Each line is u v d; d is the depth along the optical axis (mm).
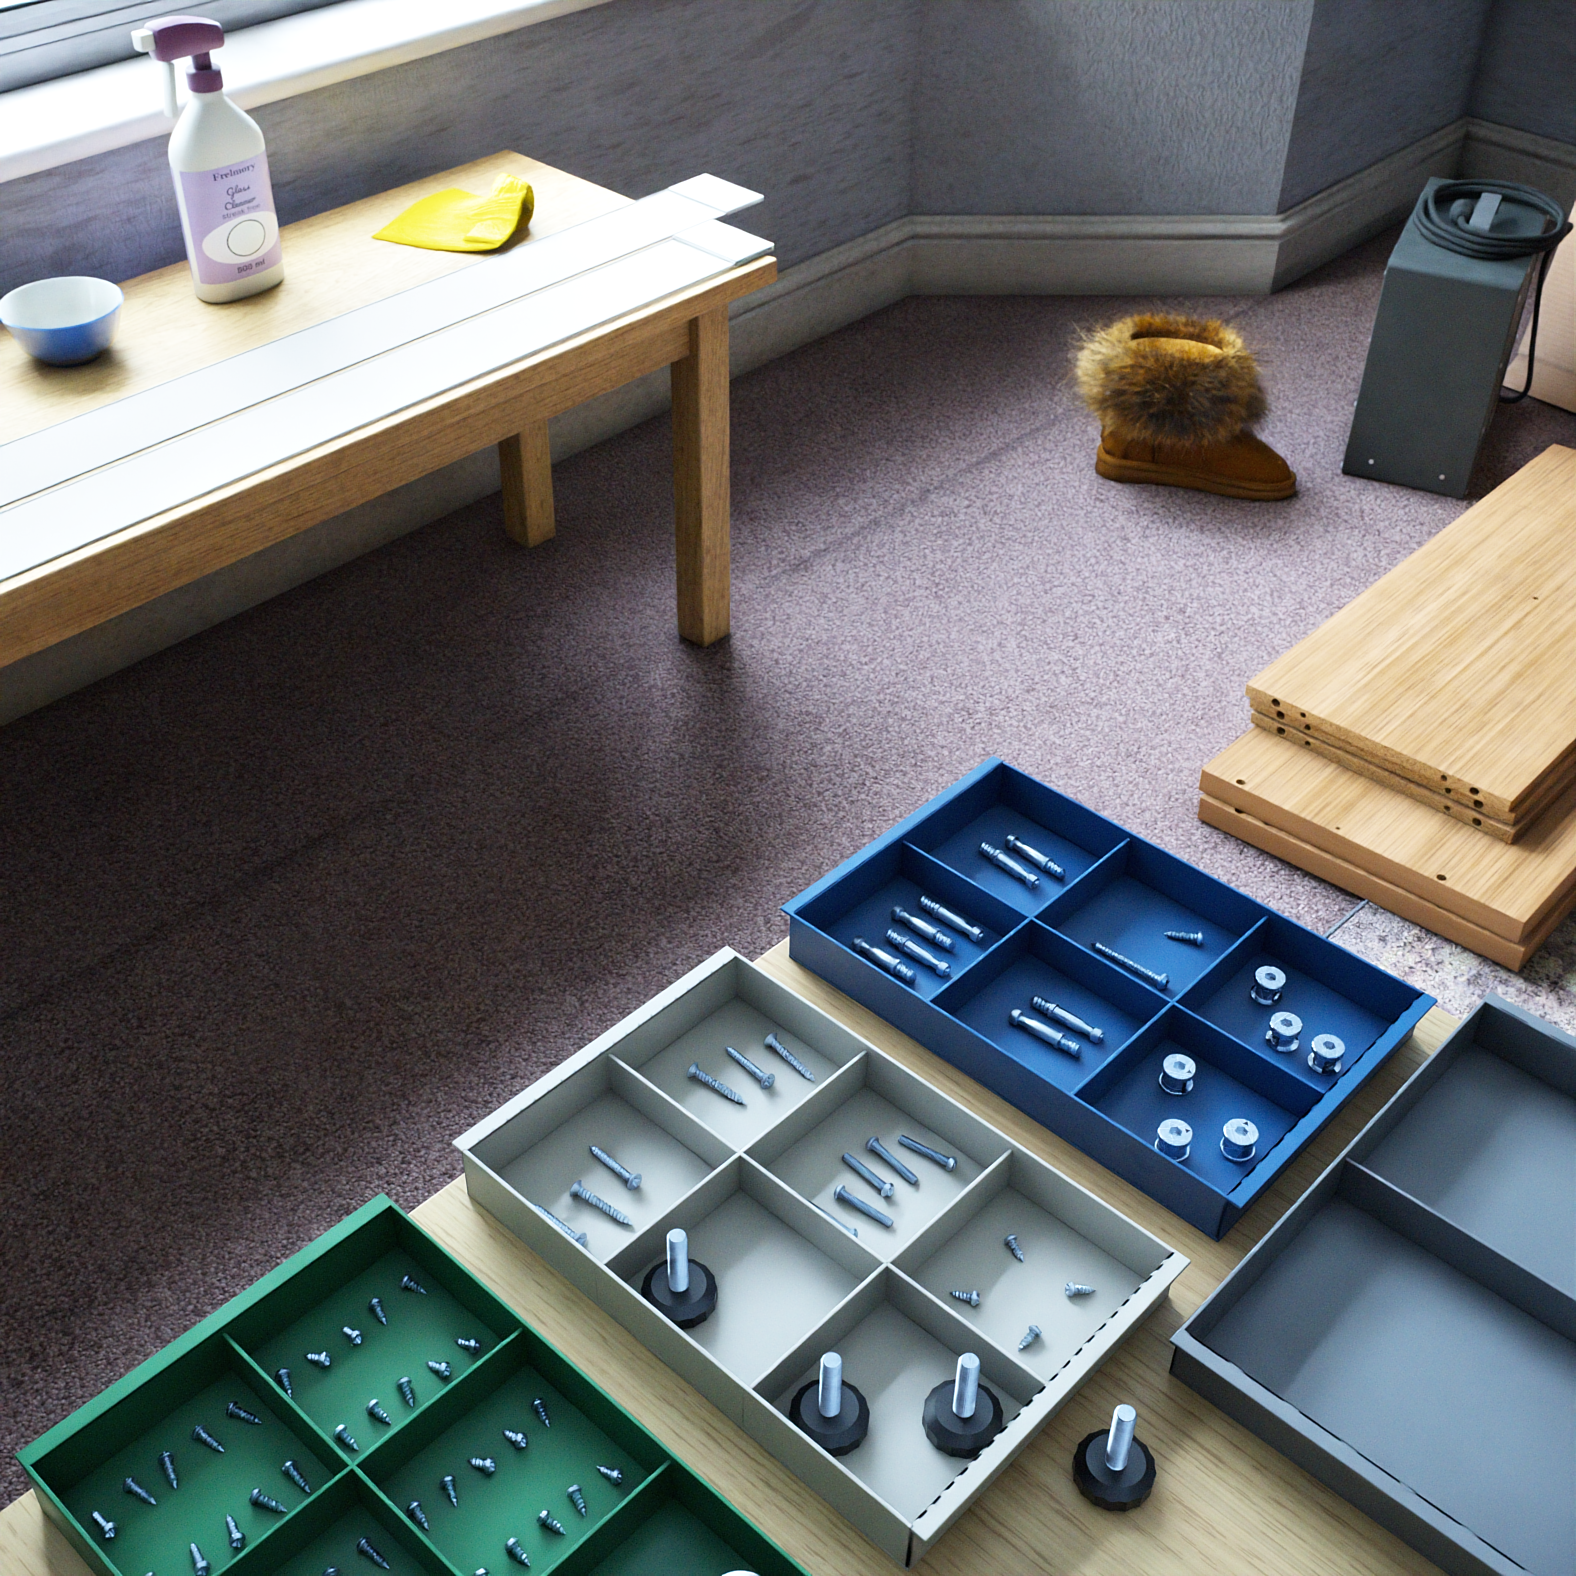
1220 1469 703
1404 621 2088
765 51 2508
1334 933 1843
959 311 2905
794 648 2212
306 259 1928
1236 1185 771
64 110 1869
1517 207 2482
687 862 1921
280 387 1715
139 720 2089
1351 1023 877
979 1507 690
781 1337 742
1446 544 2215
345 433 1653
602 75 2320
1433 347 2390
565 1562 648
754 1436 708
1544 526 2245
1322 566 2364
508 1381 725
